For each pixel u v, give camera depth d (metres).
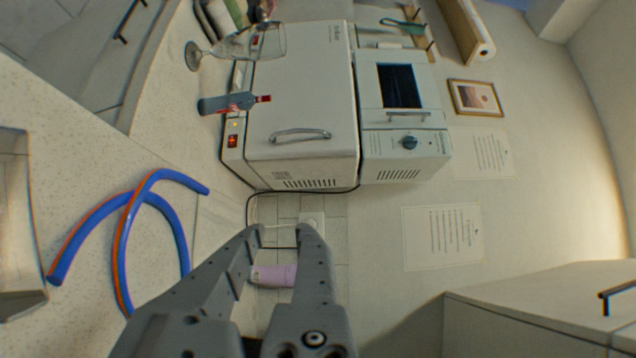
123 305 0.238
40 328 0.129
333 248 0.812
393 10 1.073
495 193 0.817
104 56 0.381
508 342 0.355
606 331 0.161
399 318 0.746
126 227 0.251
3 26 0.406
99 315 0.205
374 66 0.669
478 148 0.862
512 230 0.777
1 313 0.090
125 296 0.240
